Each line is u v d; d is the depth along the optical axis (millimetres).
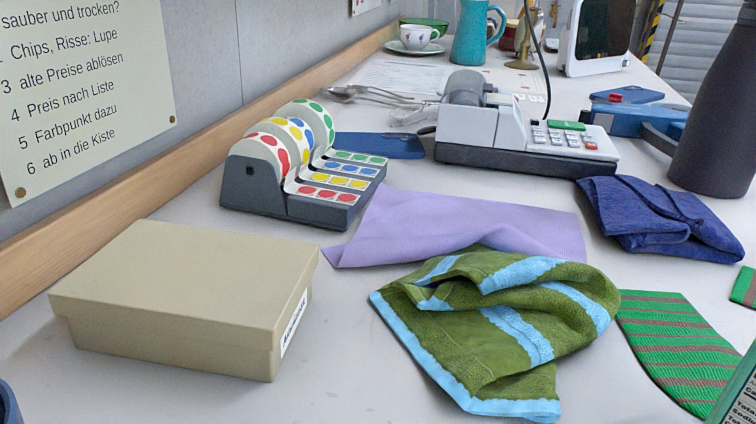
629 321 397
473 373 316
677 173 646
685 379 345
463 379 315
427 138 763
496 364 320
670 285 451
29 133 375
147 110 500
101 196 441
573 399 329
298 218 508
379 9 1414
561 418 315
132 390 317
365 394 323
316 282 427
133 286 328
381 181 601
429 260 443
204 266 352
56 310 324
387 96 926
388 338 370
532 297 361
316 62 984
